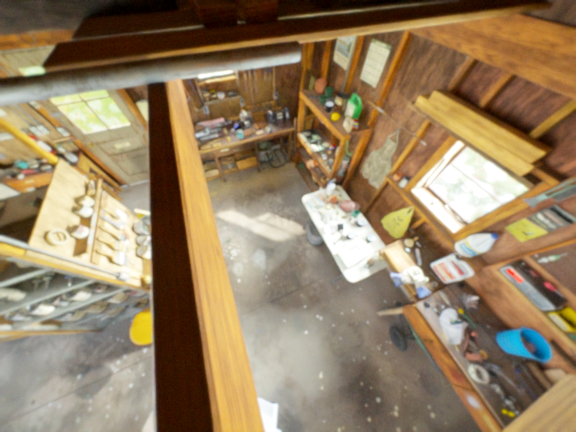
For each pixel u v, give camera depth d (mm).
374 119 2195
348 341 2243
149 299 2387
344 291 2551
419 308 1617
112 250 1568
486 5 627
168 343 129
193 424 109
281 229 3063
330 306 2449
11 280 1096
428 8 595
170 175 216
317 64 2912
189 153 316
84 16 499
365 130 2130
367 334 2283
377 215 2747
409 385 2031
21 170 2478
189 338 131
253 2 453
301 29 462
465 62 1265
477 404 1376
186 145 314
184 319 137
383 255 1913
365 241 2166
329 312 2410
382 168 2340
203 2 447
